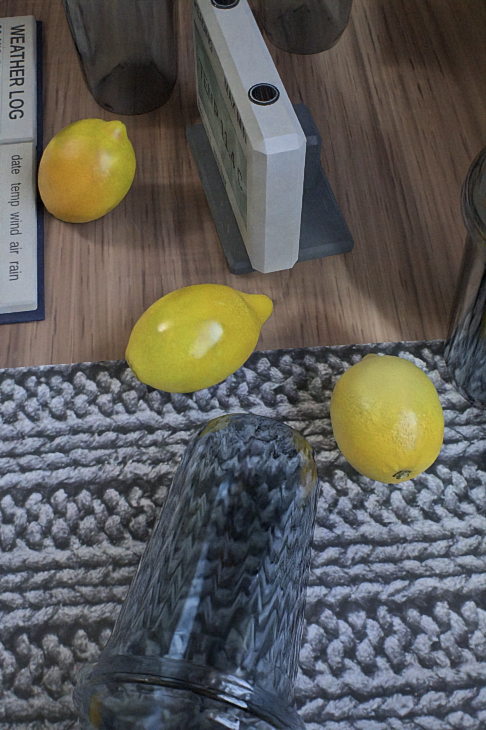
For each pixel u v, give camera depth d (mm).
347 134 655
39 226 601
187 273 582
